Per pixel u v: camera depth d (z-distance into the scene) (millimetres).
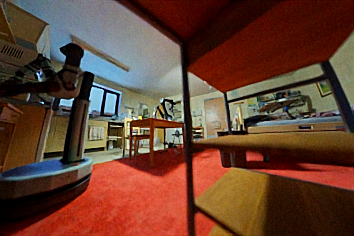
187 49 408
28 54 886
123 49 1855
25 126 826
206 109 4357
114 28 1418
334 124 834
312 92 2154
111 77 2828
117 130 3008
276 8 177
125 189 729
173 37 372
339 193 252
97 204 544
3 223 366
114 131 3061
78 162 703
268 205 248
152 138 1358
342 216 184
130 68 2486
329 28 204
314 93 2101
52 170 525
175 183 837
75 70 476
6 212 364
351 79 1343
